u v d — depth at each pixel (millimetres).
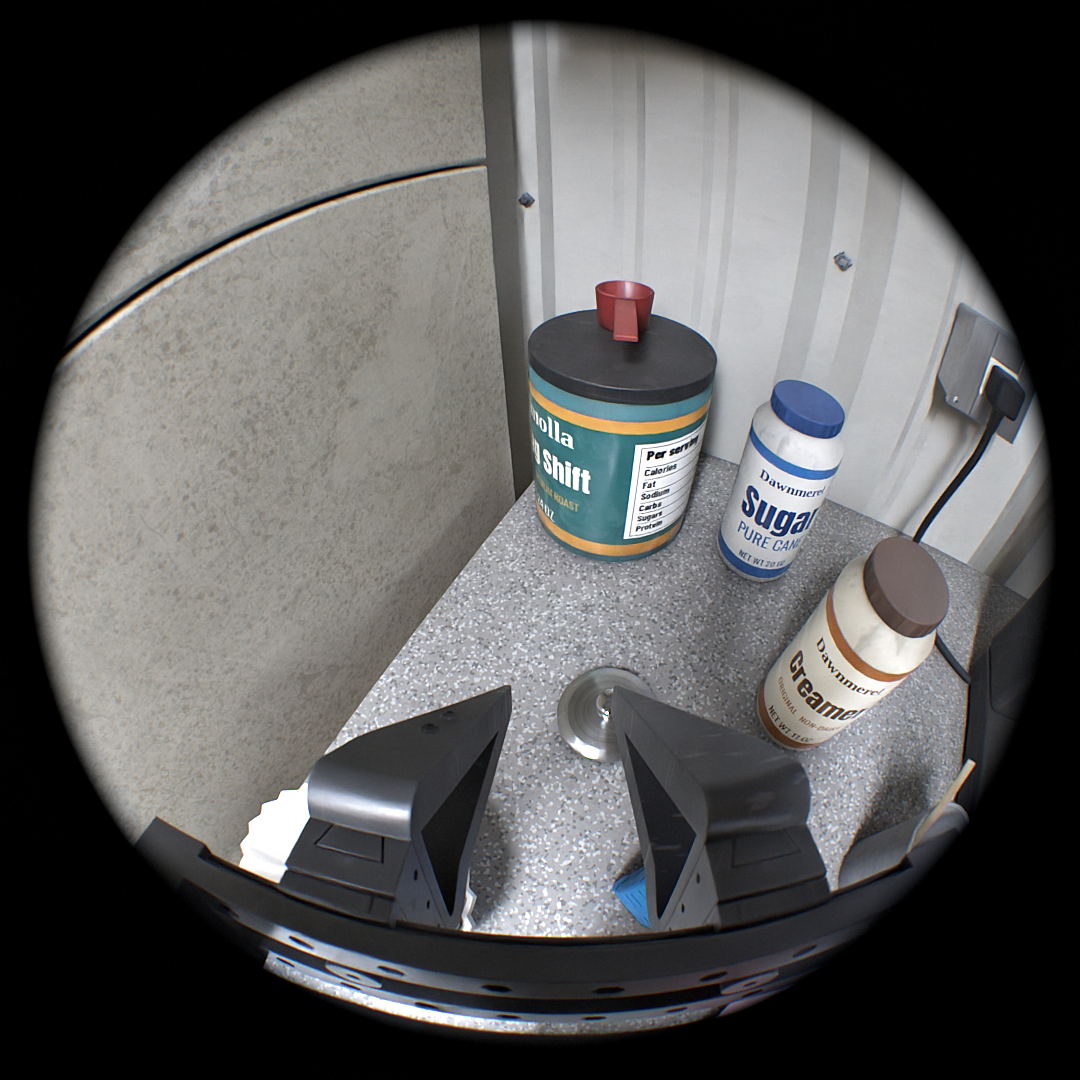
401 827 60
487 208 328
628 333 248
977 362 203
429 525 443
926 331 253
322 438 285
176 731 216
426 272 306
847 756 253
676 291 366
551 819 250
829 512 412
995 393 189
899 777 230
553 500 359
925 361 271
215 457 211
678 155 268
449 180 274
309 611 325
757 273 315
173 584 204
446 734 90
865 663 178
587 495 330
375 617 409
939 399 283
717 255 325
